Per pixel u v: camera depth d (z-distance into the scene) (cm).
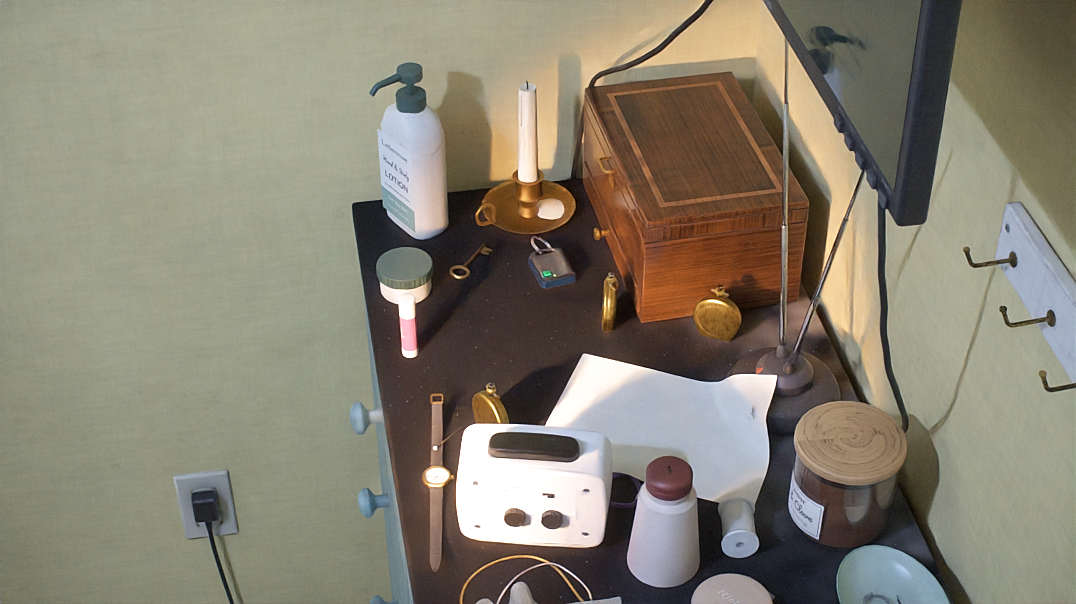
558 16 173.3
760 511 143.4
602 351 160.3
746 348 160.6
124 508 205.8
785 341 152.1
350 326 194.1
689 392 155.6
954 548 138.0
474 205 179.4
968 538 134.6
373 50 171.8
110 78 168.0
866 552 137.0
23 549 207.1
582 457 135.4
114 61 166.8
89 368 190.9
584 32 175.1
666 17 175.7
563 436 135.8
